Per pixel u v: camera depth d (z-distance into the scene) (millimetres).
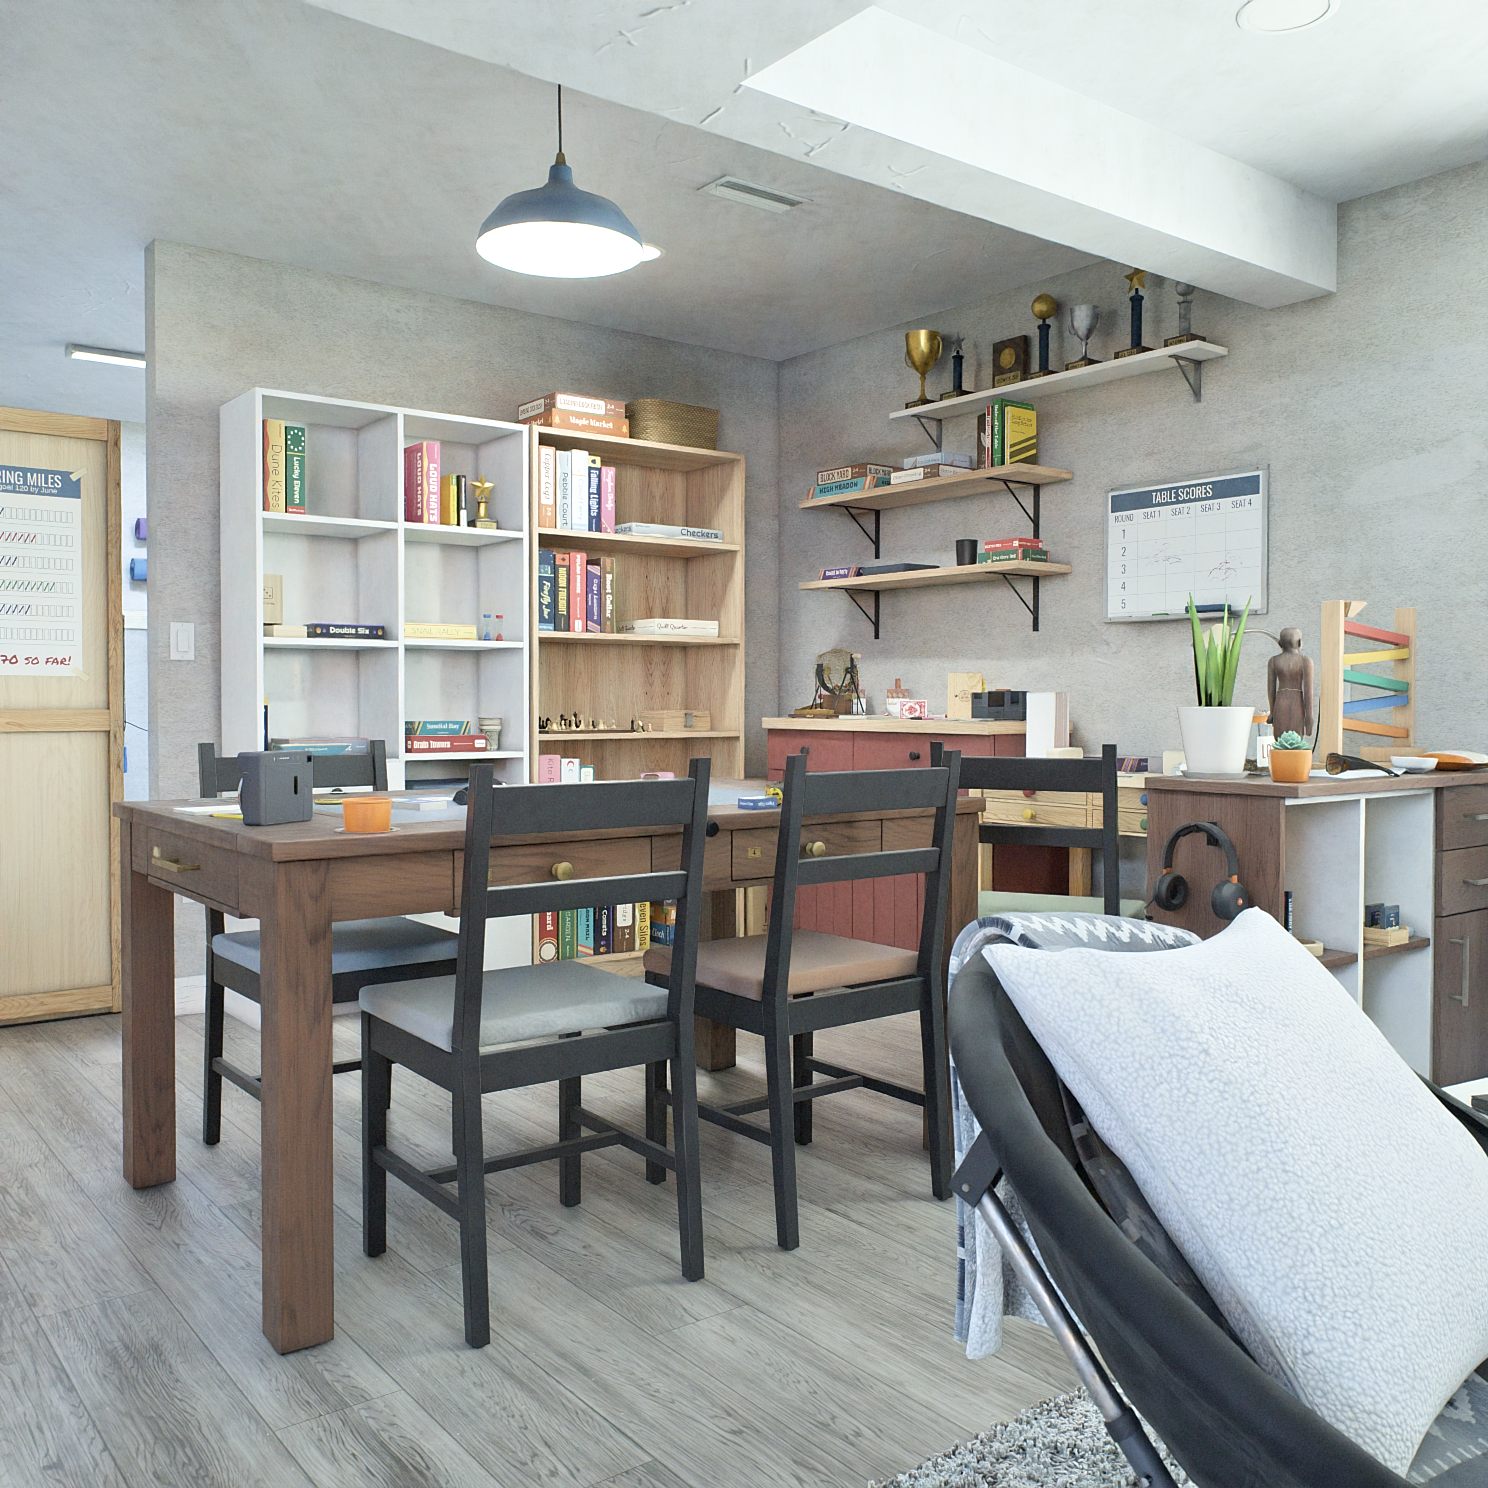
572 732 4566
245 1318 2120
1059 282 4397
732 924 3543
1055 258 4240
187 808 2457
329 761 3109
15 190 3690
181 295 4117
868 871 2499
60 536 4052
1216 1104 1131
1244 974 1283
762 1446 1759
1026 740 4128
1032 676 4505
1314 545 3716
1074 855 4276
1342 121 3135
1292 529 3767
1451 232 3417
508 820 2027
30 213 3865
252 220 3918
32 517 4006
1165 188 3190
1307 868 2996
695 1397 1883
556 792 2067
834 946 2746
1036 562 4263
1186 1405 910
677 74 2391
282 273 4301
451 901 2142
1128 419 4192
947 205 3021
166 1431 1793
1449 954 3115
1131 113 3095
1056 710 3986
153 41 2853
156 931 2673
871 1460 1728
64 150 3421
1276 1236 1065
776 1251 2382
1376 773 3050
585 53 2314
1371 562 3590
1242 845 2778
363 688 4411
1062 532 4399
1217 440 3948
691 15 2185
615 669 5057
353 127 3279
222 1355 2000
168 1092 2693
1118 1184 1206
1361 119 3124
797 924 4865
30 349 5370
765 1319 2120
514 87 3063
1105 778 2981
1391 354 3541
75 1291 2215
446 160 3479
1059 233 3200
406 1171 2226
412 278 4455
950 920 2832
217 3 2696
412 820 2303
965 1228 1386
